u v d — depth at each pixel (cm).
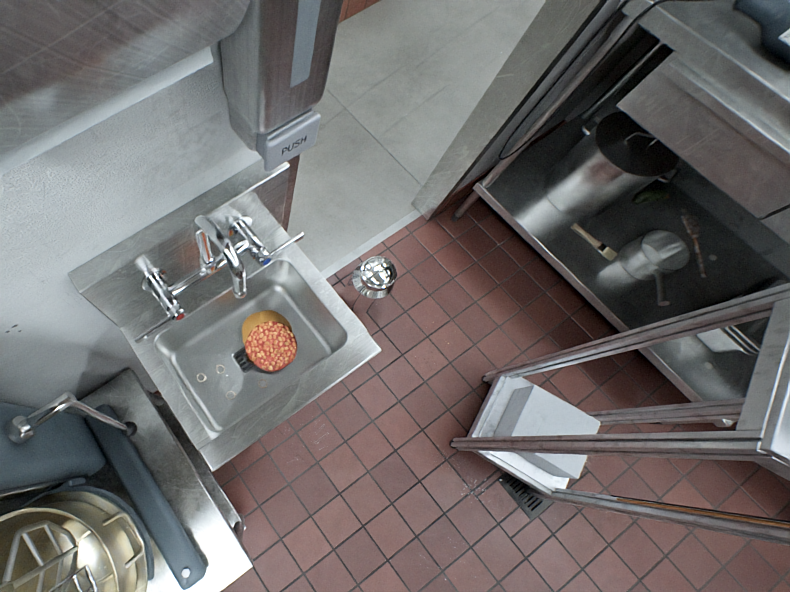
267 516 142.8
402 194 180.0
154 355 71.2
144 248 57.0
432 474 145.8
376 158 185.8
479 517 141.4
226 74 40.8
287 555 139.0
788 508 140.5
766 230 138.6
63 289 59.0
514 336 160.2
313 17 33.3
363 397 154.2
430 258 170.7
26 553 77.0
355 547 139.4
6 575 54.8
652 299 137.1
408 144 187.7
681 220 145.6
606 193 133.0
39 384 80.8
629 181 126.3
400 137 189.0
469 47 204.3
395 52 204.2
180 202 58.4
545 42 101.5
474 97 195.0
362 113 193.4
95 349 82.8
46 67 21.5
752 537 79.4
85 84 24.7
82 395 100.8
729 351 126.8
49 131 29.4
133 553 68.7
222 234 45.5
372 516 142.1
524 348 158.7
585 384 154.2
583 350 107.1
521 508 142.1
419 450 148.3
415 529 140.7
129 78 27.4
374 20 210.8
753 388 62.9
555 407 127.2
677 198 148.3
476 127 130.8
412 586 135.7
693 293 137.5
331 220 176.8
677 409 107.5
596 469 145.3
